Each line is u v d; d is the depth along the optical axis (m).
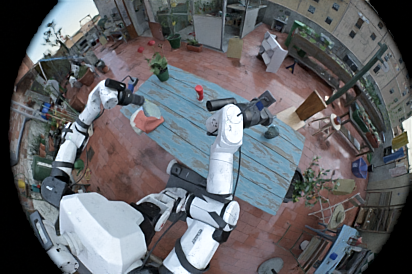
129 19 2.018
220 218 0.213
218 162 0.294
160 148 1.564
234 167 0.769
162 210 0.563
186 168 1.305
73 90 2.118
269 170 0.760
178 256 0.156
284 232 1.164
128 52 2.429
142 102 0.526
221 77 1.982
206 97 0.942
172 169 1.274
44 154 0.648
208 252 0.176
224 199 0.242
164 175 1.448
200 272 0.131
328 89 2.070
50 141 0.846
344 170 1.412
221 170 0.288
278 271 0.845
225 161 0.294
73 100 1.567
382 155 0.928
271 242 1.124
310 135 1.649
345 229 0.498
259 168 0.765
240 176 0.749
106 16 1.949
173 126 0.858
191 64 2.102
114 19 2.148
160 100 0.935
